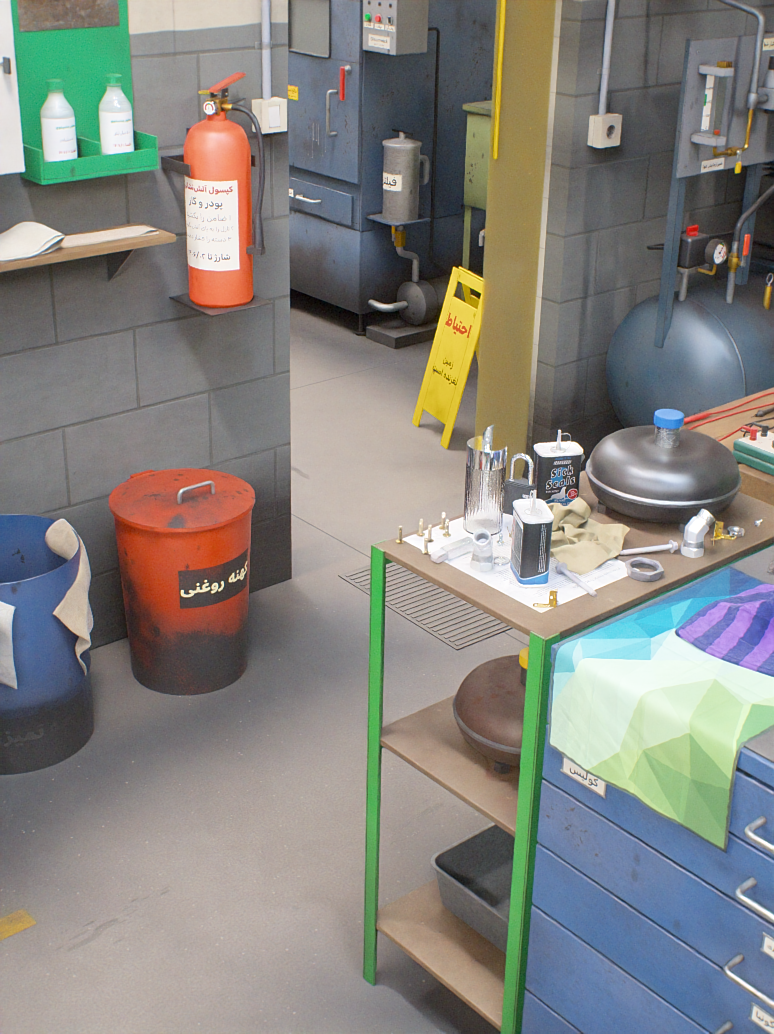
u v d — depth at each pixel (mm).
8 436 3211
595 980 2010
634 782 1839
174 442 3518
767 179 4366
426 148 5738
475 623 3725
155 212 3263
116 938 2636
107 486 3432
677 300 4155
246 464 3692
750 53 3939
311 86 5635
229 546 3260
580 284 4309
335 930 2668
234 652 3408
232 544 3267
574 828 1959
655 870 1856
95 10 2994
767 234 4413
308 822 2960
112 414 3372
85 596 3061
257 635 3651
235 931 2660
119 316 3294
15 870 2803
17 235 2978
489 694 2248
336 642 3628
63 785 3057
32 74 2953
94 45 3021
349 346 5757
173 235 3139
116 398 3364
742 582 2064
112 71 3067
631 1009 1966
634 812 1857
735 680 1819
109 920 2679
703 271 4065
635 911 1909
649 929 1895
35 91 2969
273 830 2934
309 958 2600
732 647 1880
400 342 5741
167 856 2851
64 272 3164
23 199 3042
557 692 1904
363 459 4707
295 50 5648
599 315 4417
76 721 3141
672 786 1782
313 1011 2482
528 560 2058
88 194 3138
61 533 3139
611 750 1850
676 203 3963
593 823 1925
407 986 2542
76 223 3142
